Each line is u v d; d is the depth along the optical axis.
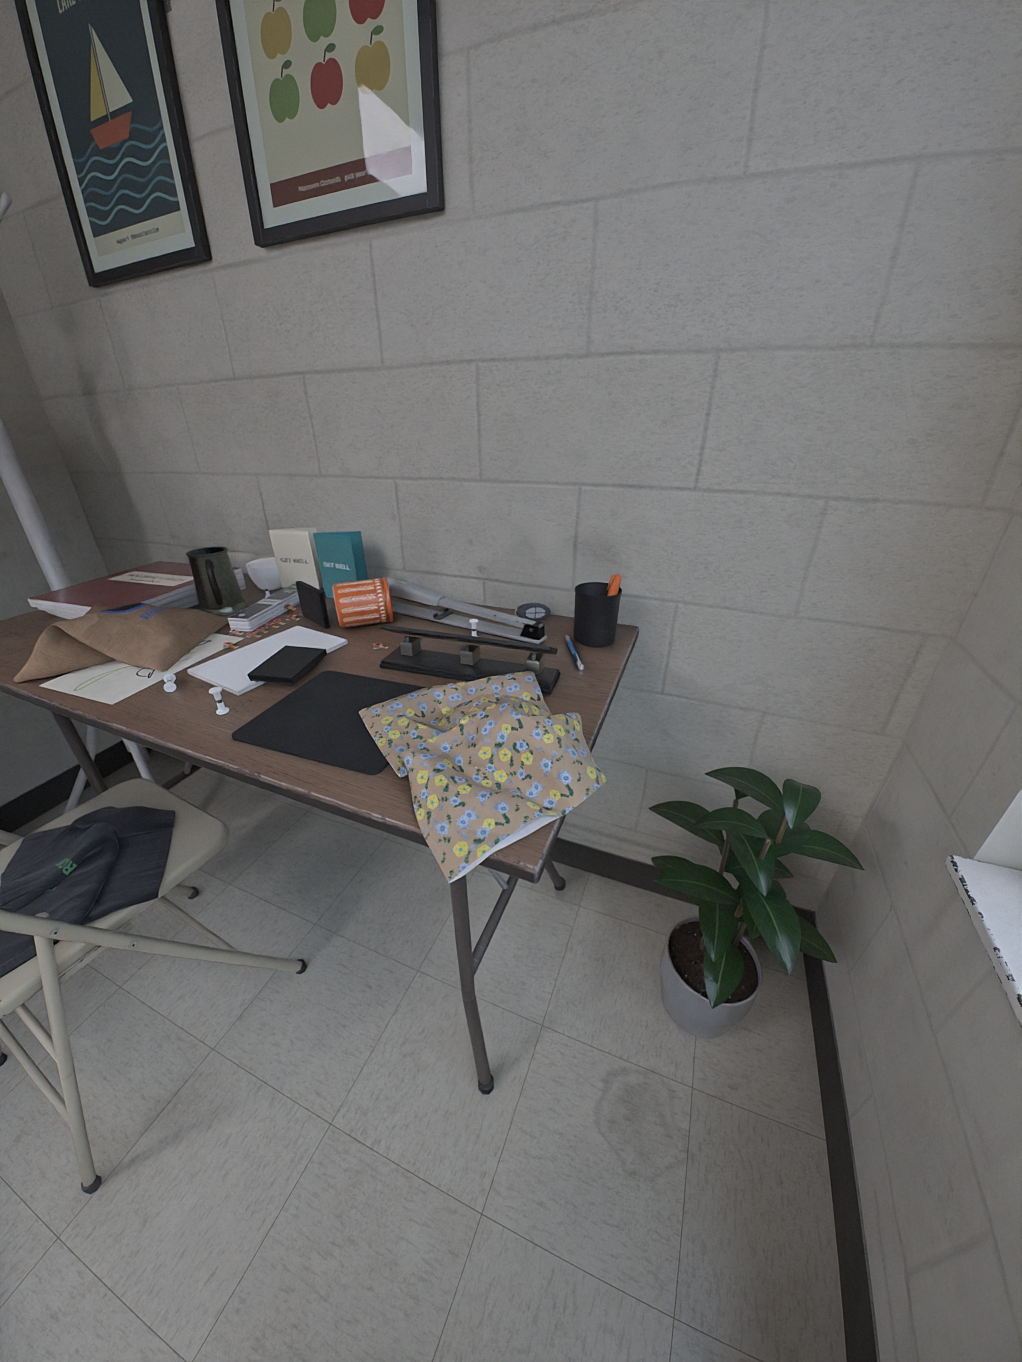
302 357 0.941
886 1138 0.627
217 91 0.770
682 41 0.552
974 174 0.512
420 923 1.165
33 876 0.741
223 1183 0.735
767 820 0.776
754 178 0.588
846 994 0.842
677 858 0.987
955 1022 0.551
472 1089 0.861
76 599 0.925
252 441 1.081
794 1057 0.897
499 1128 0.809
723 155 0.589
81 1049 0.900
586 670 0.753
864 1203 0.635
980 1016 0.514
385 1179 0.747
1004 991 0.488
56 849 0.807
